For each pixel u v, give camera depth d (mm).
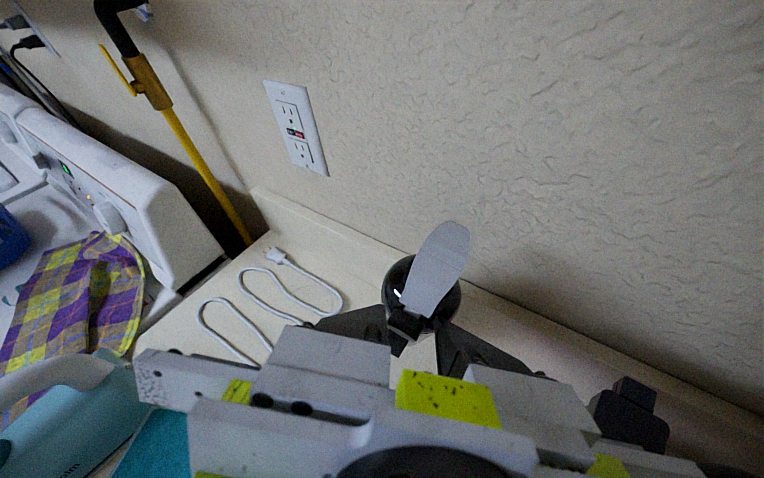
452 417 82
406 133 280
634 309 261
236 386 98
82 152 559
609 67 167
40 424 331
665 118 168
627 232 221
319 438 81
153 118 653
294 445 81
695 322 236
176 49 416
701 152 168
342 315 146
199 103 482
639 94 167
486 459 78
